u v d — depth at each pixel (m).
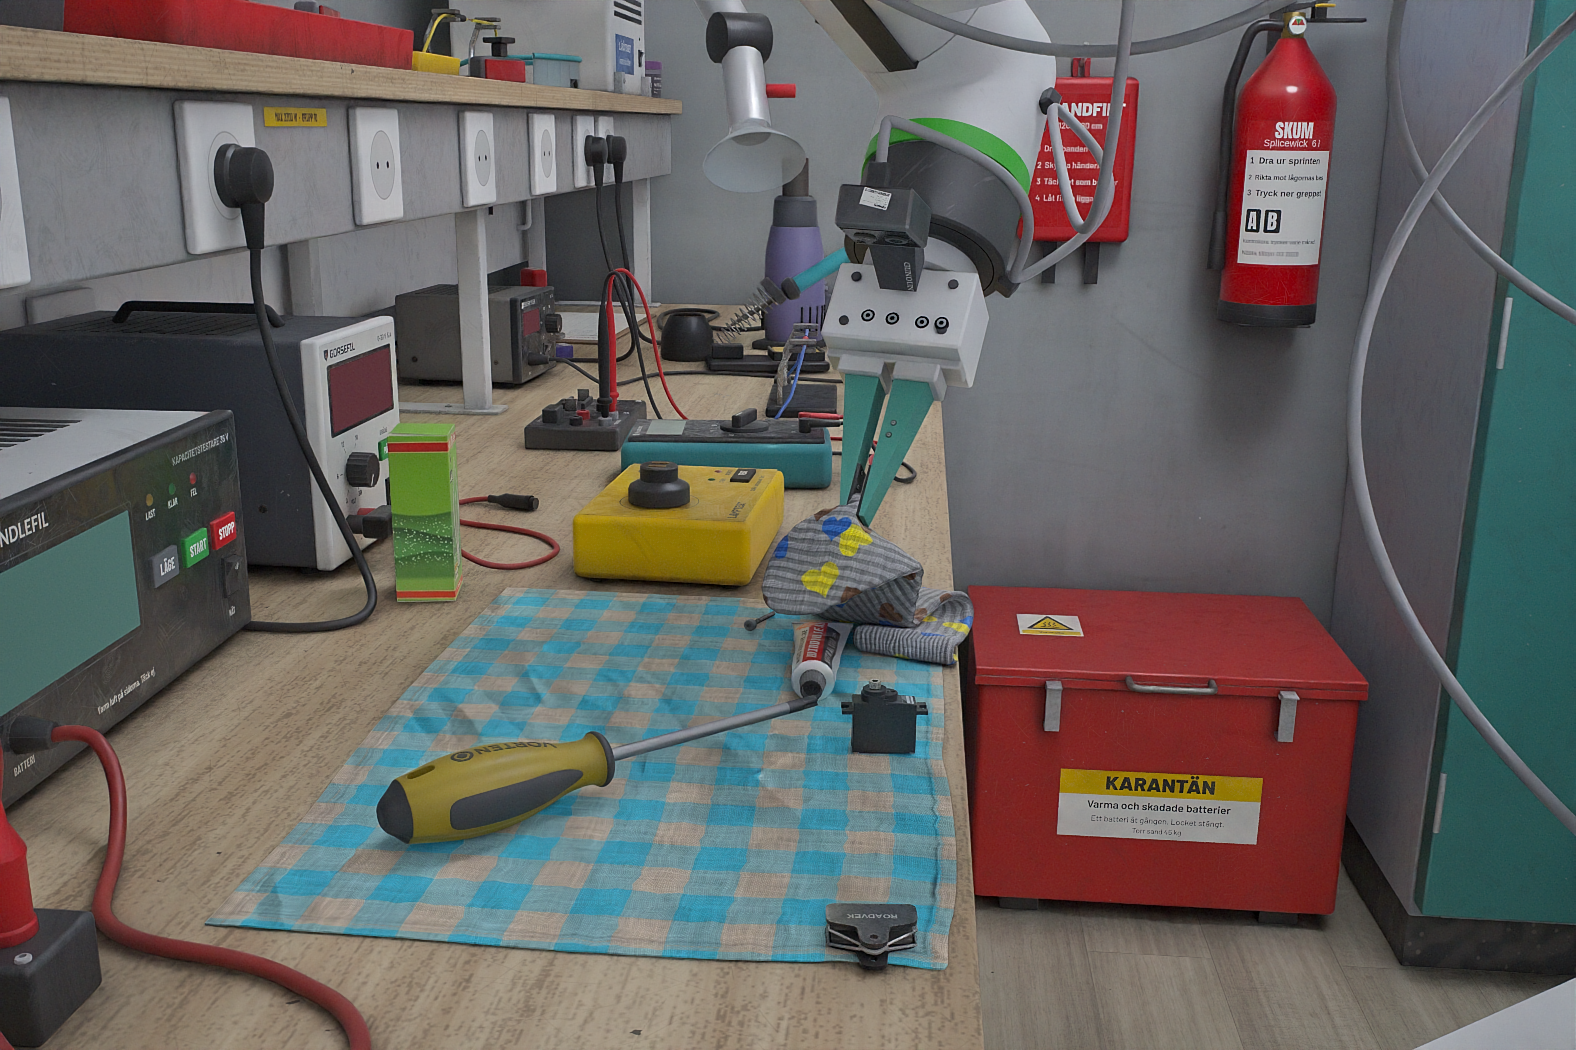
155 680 0.760
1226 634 2.346
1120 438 2.524
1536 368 1.864
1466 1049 0.707
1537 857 2.033
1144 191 2.415
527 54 1.966
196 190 0.820
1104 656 2.244
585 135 1.761
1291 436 2.495
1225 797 2.218
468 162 1.313
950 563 1.031
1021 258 0.857
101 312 1.073
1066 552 2.585
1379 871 2.284
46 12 0.775
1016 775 2.242
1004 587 2.576
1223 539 2.552
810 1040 0.491
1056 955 2.195
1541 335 1.853
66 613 0.674
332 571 1.000
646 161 2.207
